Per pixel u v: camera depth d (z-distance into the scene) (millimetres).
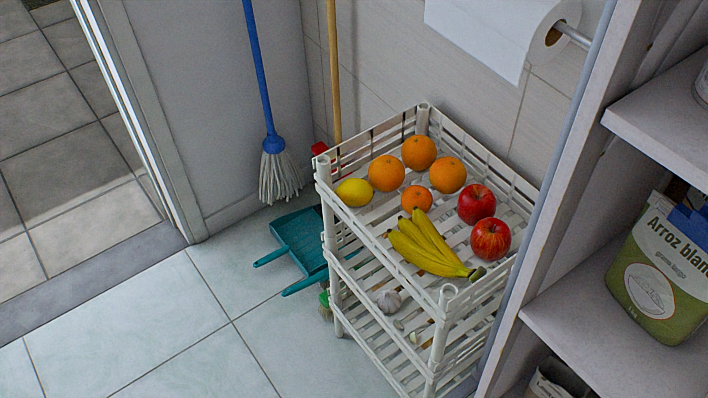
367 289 1324
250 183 1911
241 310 1762
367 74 1442
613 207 731
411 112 1228
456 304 943
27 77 2521
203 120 1623
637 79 507
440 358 1102
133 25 1325
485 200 1083
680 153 458
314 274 1814
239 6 1462
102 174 2139
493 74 1051
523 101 1020
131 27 1312
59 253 1913
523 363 1032
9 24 2788
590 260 814
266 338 1701
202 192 1801
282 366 1644
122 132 2283
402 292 1316
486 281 962
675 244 664
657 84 512
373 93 1462
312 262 1865
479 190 1105
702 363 714
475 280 977
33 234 1966
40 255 1910
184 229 1854
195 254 1899
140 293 1808
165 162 1619
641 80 514
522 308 768
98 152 2214
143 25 1340
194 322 1739
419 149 1172
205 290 1810
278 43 1613
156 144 1562
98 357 1673
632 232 707
